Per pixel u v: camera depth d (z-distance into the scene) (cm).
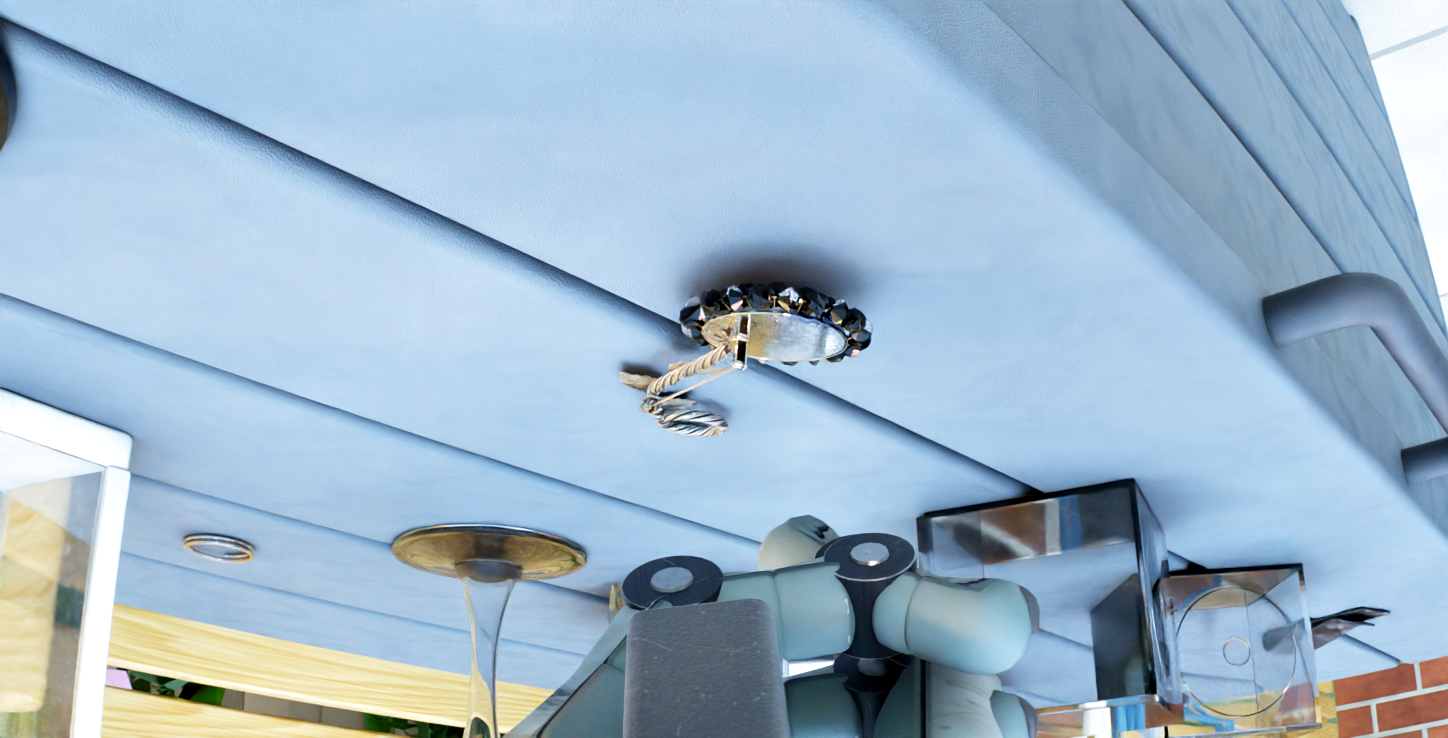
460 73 20.9
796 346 28.6
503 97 21.6
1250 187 45.0
